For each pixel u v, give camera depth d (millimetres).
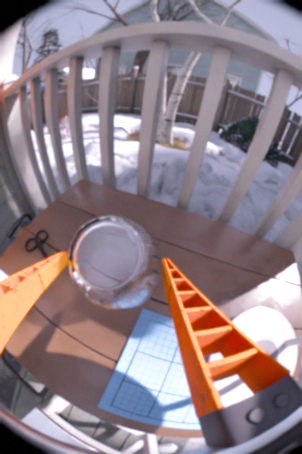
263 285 243
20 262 192
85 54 147
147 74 189
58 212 291
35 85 203
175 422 73
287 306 212
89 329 159
